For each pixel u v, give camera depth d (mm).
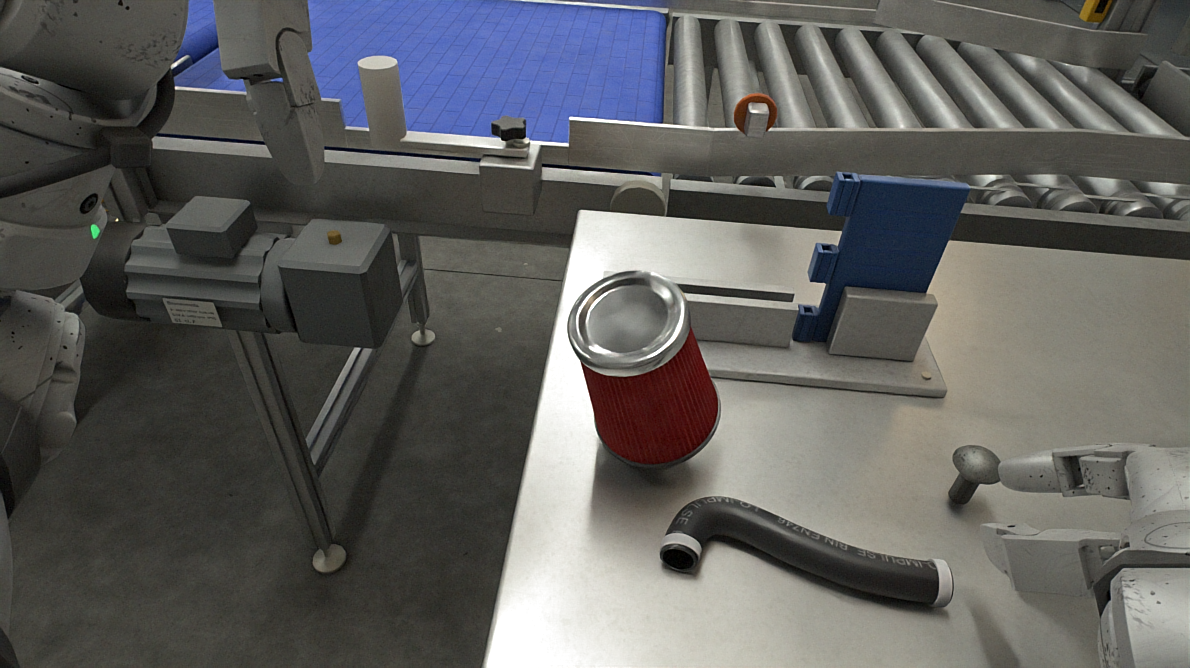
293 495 1243
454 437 1665
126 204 856
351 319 826
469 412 1729
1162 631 210
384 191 868
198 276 809
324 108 801
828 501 481
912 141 811
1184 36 1153
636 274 430
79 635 1270
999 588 436
